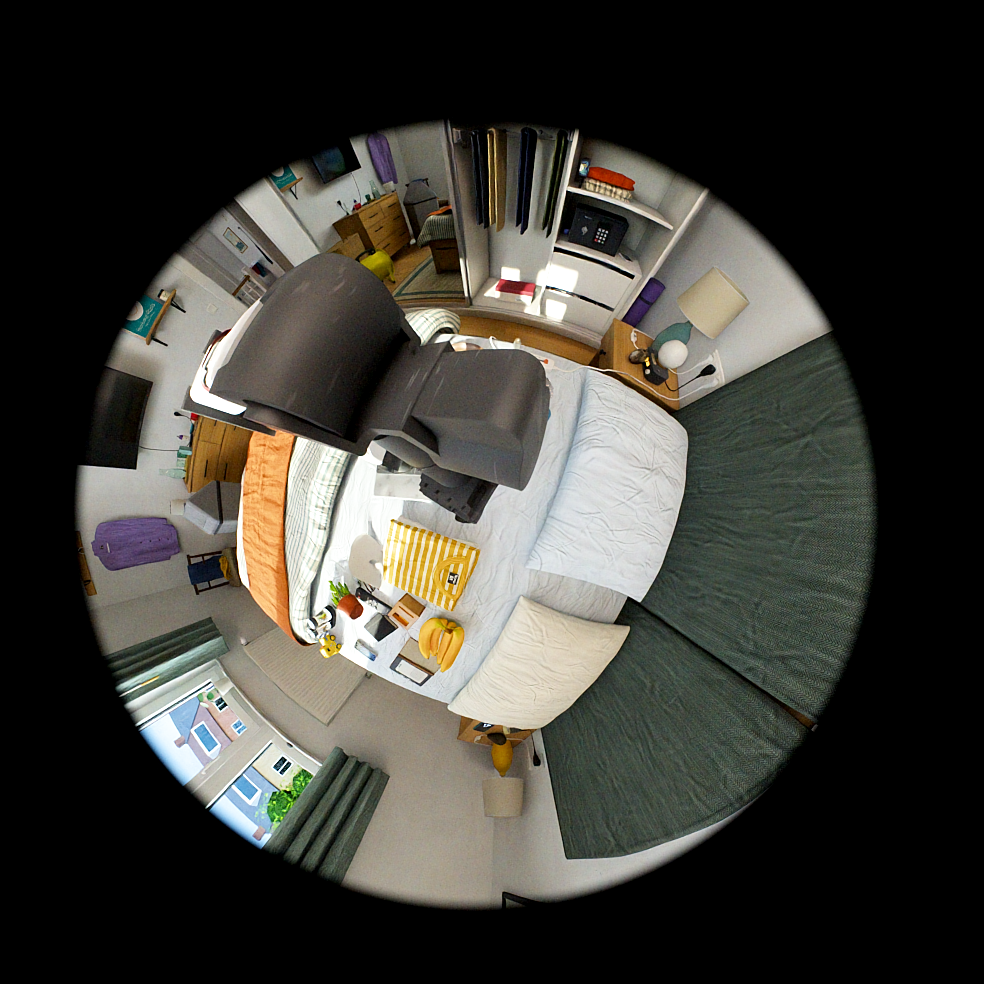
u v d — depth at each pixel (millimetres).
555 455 457
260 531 493
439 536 463
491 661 422
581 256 435
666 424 310
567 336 915
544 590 476
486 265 702
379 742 561
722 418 222
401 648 532
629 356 412
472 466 81
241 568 529
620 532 331
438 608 506
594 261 434
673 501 313
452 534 490
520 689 366
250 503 495
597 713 323
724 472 228
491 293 859
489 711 387
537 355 422
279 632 877
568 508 371
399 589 514
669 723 133
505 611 488
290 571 488
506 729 513
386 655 542
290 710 456
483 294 865
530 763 392
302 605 473
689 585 278
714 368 227
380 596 524
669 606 316
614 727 241
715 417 245
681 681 176
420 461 121
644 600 415
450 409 53
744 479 171
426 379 57
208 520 503
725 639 135
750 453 152
